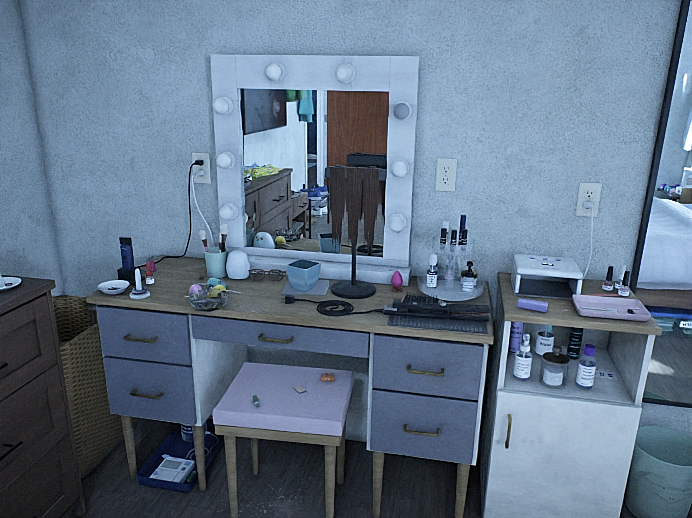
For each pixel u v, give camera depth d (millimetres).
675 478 1820
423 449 1737
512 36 1759
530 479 1778
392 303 1794
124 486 2047
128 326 1820
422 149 1920
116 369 1884
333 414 1711
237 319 1735
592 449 1703
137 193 2190
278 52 1919
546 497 1786
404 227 1953
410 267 2010
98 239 2290
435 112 1875
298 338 1707
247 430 1729
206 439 2319
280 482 2083
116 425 2253
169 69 2014
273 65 1825
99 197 2230
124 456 2210
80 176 2219
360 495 2025
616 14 1685
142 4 1963
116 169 2177
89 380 2048
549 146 1836
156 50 2002
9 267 2100
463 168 1912
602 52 1723
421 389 1675
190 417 1882
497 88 1814
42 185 2232
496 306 2007
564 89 1775
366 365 2218
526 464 1764
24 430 1614
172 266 2109
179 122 2067
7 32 2006
